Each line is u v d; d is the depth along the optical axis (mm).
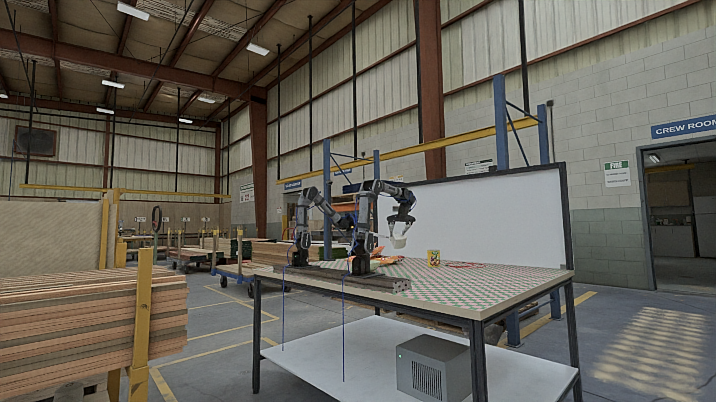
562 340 2689
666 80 4614
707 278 5611
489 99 6546
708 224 8623
